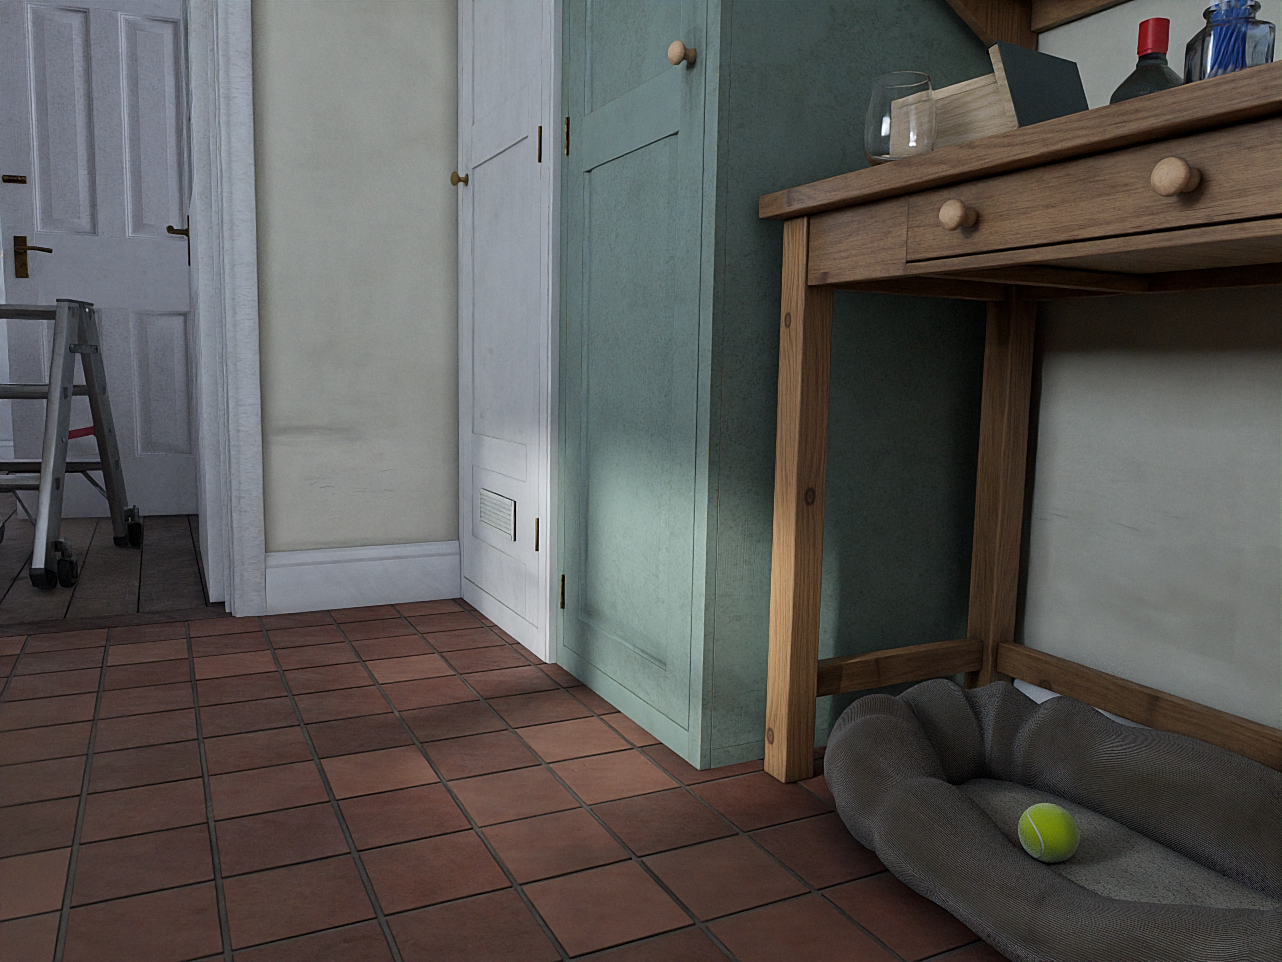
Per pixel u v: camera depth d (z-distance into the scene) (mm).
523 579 2100
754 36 1369
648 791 1401
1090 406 1498
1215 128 826
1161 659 1405
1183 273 1284
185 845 1215
